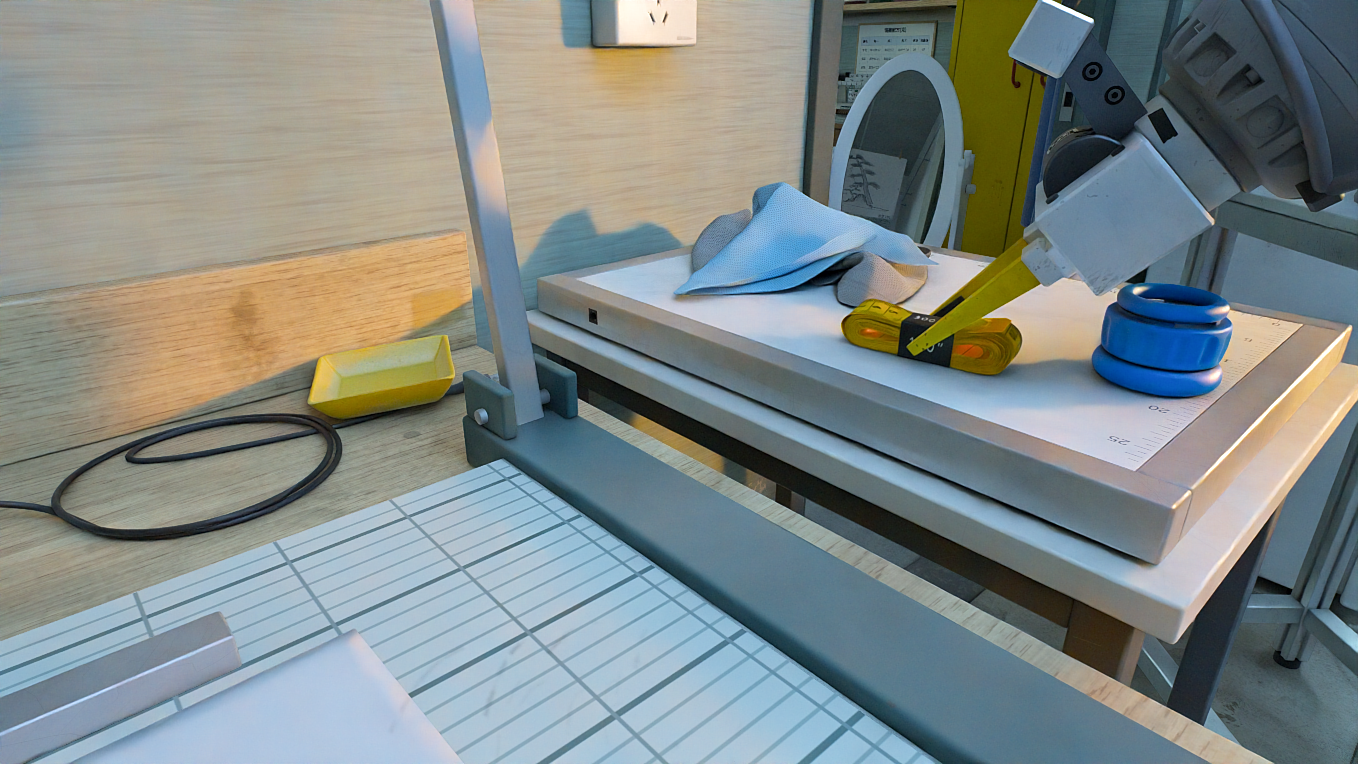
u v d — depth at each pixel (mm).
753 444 442
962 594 1600
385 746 228
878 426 390
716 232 645
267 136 488
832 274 592
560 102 619
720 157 753
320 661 260
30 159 416
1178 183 325
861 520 422
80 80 420
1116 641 328
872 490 385
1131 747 218
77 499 398
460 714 239
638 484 352
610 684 251
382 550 319
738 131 759
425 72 541
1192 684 605
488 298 393
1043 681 241
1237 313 520
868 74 3088
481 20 557
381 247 534
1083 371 425
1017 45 333
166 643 250
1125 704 271
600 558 313
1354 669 1252
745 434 445
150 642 250
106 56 424
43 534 368
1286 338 474
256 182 491
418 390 475
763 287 566
